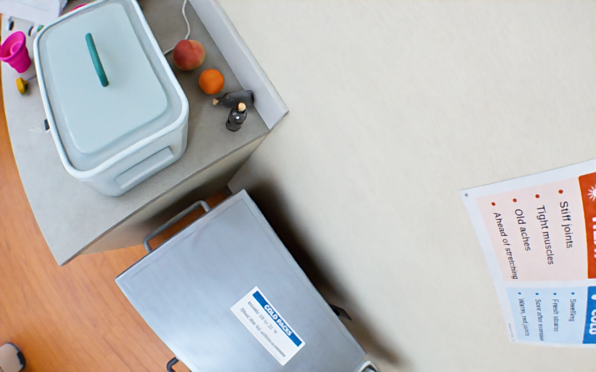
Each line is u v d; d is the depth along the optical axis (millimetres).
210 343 505
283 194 836
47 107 235
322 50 401
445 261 454
